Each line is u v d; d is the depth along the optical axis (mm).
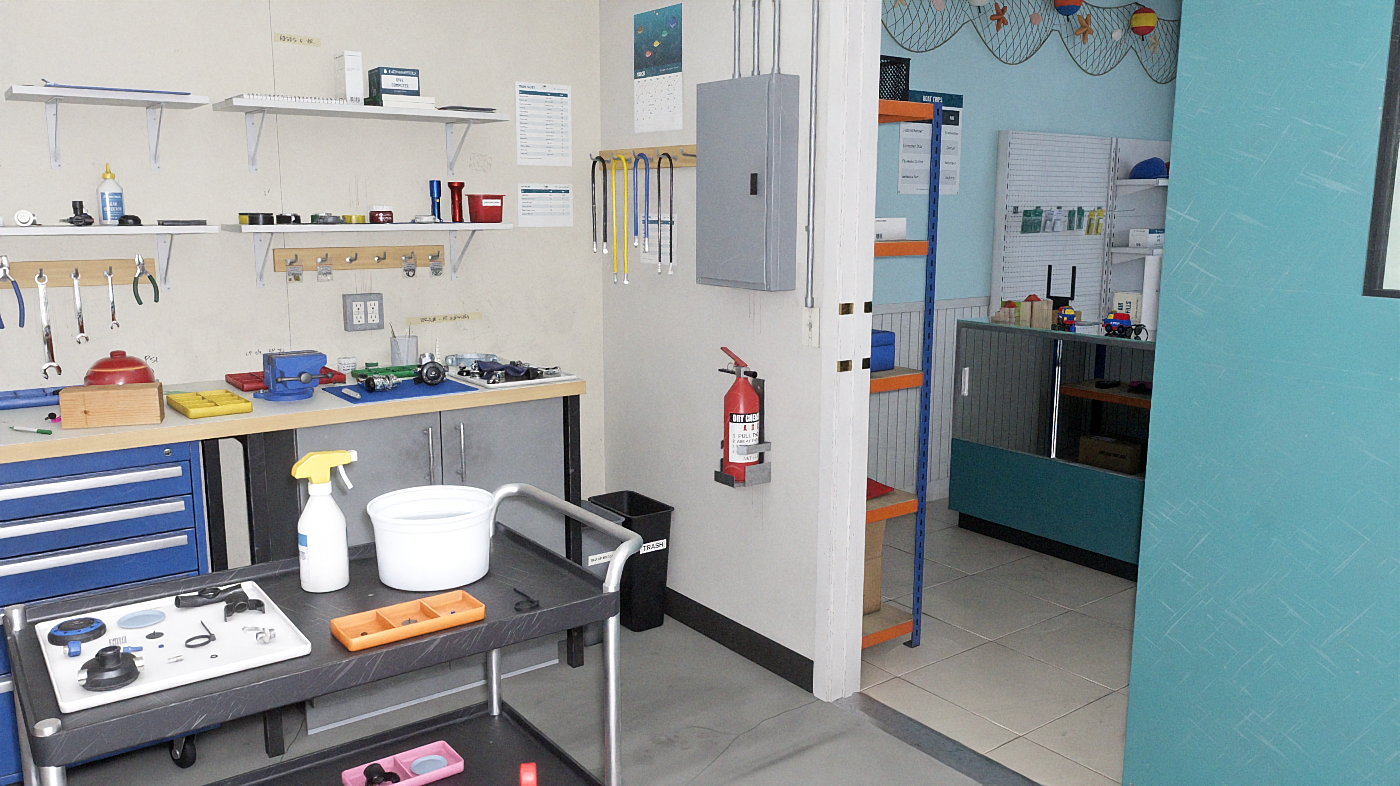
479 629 1451
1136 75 5753
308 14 3148
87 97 2648
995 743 2869
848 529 3033
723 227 3119
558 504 1818
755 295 3192
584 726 2951
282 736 2784
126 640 1432
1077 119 5489
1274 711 1949
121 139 2901
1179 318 2060
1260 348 1917
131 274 2944
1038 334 4282
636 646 3483
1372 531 1768
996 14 4900
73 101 2758
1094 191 5577
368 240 3349
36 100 2735
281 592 1631
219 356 3130
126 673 1301
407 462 2894
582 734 2906
